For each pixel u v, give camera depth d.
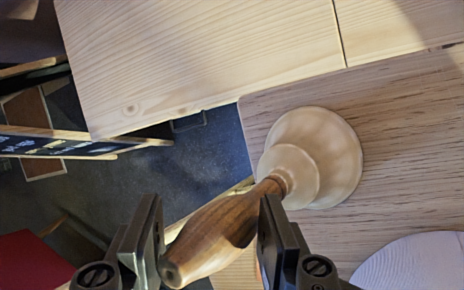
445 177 0.204
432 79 0.192
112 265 0.078
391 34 0.449
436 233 0.210
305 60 0.513
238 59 0.562
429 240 0.204
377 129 0.215
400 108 0.205
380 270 0.206
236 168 1.177
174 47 0.613
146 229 0.094
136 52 0.658
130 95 0.698
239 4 0.533
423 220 0.218
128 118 0.720
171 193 1.358
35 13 0.878
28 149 0.983
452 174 0.202
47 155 1.144
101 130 0.775
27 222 2.101
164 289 1.579
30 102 1.667
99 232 1.700
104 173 1.532
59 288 0.489
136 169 1.417
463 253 0.179
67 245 1.916
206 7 0.560
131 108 0.707
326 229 0.252
